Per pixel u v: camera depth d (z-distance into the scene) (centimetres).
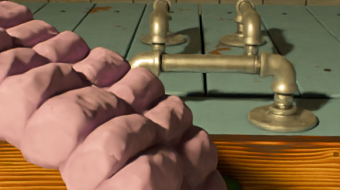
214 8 113.3
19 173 50.7
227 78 70.9
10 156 50.2
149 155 18.3
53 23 100.1
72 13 108.3
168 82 69.3
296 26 98.6
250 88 67.4
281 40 89.2
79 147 17.3
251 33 73.2
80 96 18.5
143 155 18.0
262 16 106.3
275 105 57.2
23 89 17.5
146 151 18.7
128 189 17.0
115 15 106.6
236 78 71.0
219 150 49.4
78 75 20.4
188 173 20.6
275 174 49.9
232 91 66.3
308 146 49.0
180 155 20.6
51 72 18.8
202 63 55.5
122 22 100.9
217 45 86.1
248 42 73.4
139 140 18.4
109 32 93.7
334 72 73.5
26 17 23.5
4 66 18.2
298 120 56.4
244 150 49.3
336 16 107.3
